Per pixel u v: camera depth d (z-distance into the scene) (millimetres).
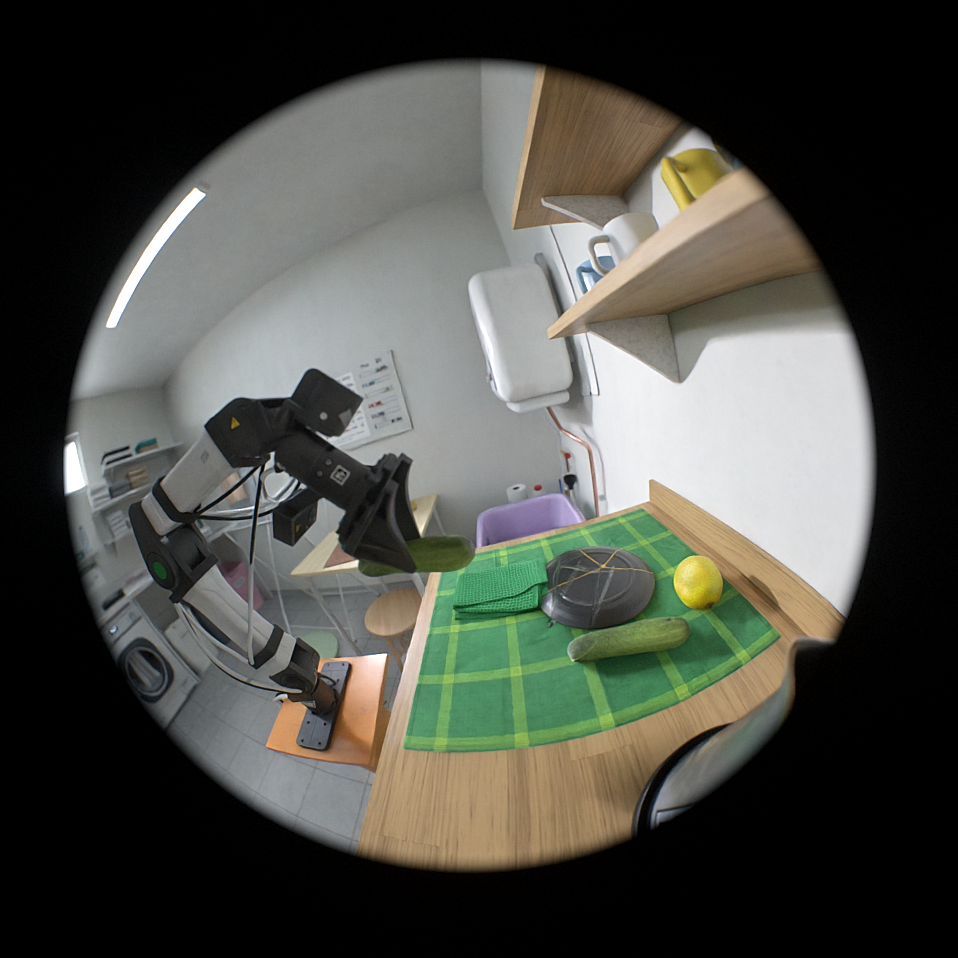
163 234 328
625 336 365
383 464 261
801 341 119
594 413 860
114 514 800
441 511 1679
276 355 1423
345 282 1285
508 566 500
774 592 190
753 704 98
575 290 669
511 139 472
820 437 124
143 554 159
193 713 605
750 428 242
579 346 804
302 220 882
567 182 258
